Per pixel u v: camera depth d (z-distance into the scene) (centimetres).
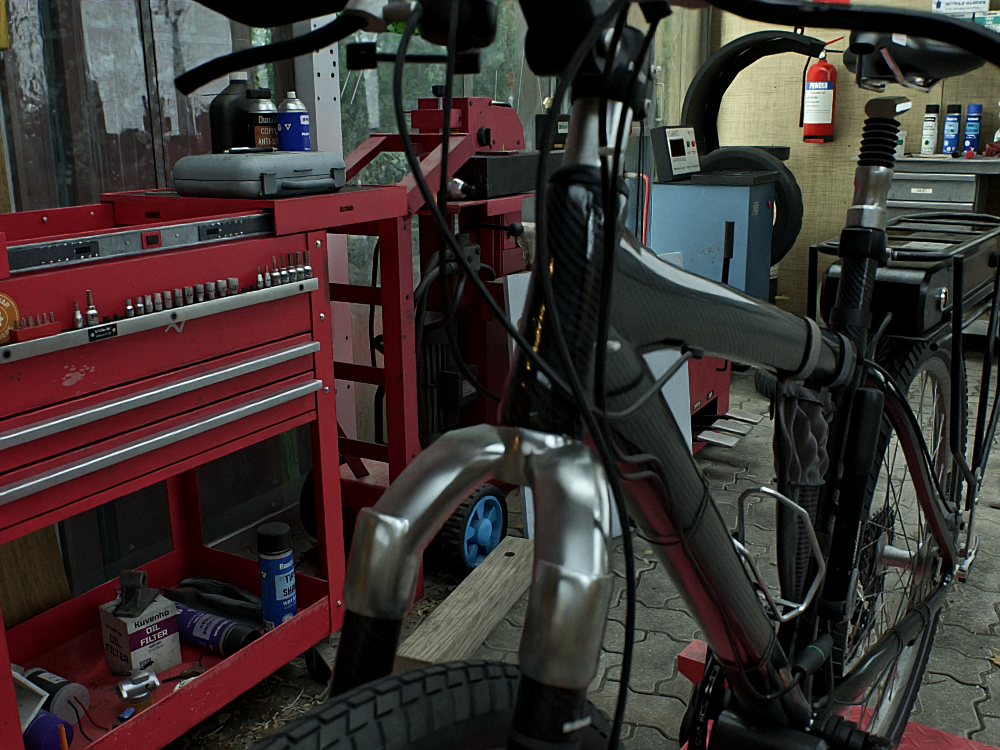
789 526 92.3
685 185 428.0
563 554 47.9
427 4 51.6
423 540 53.7
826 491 99.9
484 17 51.6
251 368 164.2
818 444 94.2
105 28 209.9
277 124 202.5
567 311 53.0
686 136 449.4
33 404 132.3
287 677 200.1
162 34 222.1
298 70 253.4
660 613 224.4
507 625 219.9
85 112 208.3
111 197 186.7
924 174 429.9
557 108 43.9
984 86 464.1
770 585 236.8
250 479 265.9
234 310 162.5
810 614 100.1
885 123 99.4
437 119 235.3
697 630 216.8
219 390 161.5
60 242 134.3
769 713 93.0
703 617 79.7
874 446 96.6
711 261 429.9
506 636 215.2
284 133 201.4
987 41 33.6
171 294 150.6
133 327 141.7
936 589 125.2
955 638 211.4
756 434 348.5
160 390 148.1
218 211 173.4
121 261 142.9
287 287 168.7
